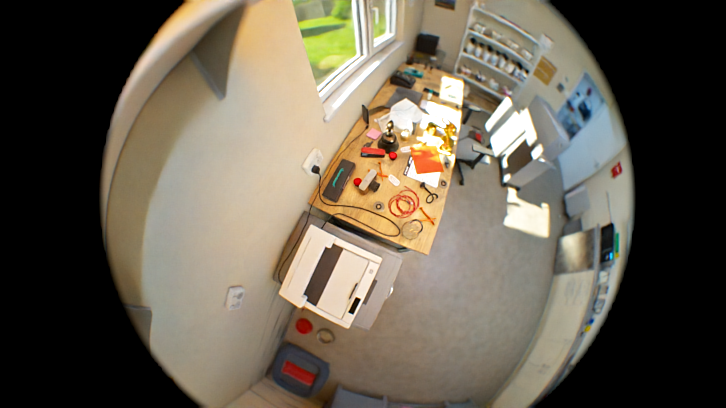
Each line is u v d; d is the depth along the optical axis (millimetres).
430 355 1073
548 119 759
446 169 942
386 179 936
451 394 758
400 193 903
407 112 1088
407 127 1005
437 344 1117
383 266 803
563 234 1301
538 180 1652
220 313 407
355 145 1029
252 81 318
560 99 973
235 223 468
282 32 285
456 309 1241
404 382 952
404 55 1446
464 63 1754
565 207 1442
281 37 297
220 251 414
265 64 320
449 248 1467
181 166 218
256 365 702
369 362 1092
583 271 535
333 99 802
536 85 1194
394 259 813
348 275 641
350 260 663
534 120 975
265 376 866
